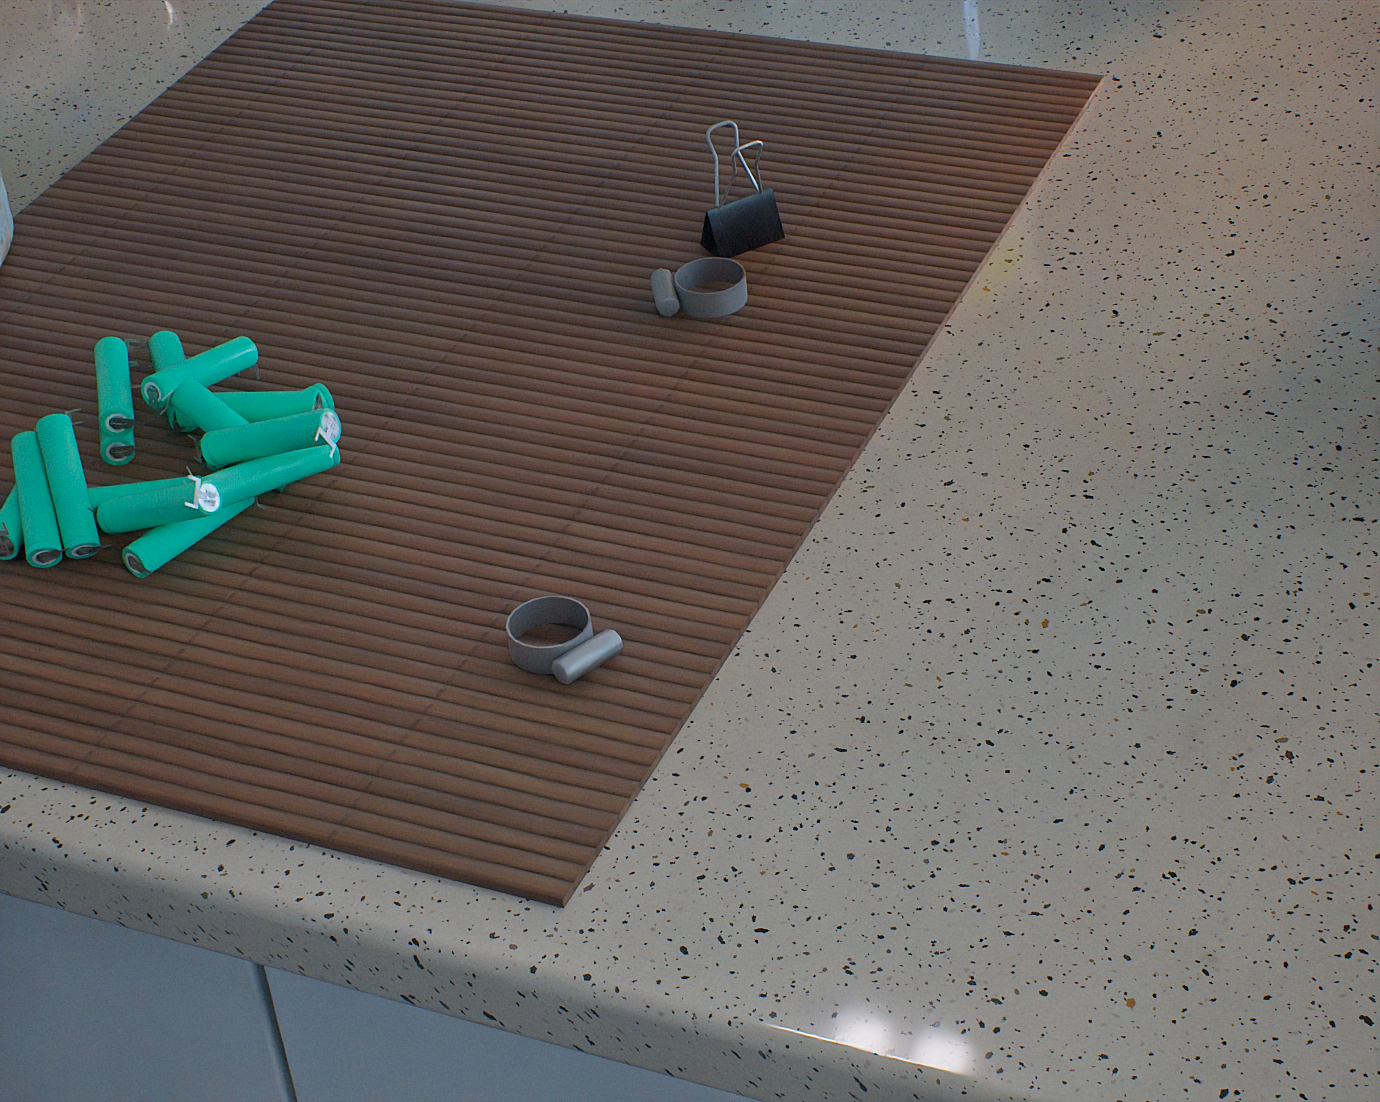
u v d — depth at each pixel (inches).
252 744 28.56
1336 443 31.44
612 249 36.23
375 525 31.57
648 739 28.07
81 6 44.29
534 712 28.58
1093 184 36.75
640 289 35.34
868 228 36.09
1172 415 32.18
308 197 38.13
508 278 35.85
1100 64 39.55
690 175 37.69
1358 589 29.24
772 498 31.32
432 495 31.97
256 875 27.09
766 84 39.70
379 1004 29.59
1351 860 25.93
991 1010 24.78
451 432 33.01
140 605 30.71
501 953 25.91
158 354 34.20
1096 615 29.27
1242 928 25.33
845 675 28.82
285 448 31.26
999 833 26.65
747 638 29.47
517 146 38.82
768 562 30.34
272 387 34.19
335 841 27.22
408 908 26.52
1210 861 26.08
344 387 34.04
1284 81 38.64
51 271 37.07
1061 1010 24.70
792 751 27.90
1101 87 38.98
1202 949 25.16
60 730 29.03
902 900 26.02
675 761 27.94
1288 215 35.65
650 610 29.82
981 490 31.30
